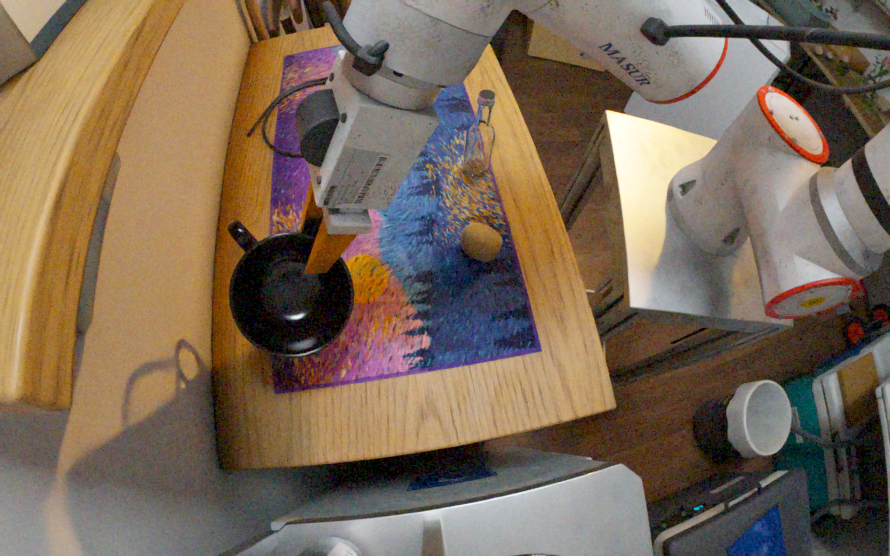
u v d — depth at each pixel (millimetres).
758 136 318
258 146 541
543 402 416
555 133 1691
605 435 1218
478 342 439
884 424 529
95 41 89
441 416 409
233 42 563
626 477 401
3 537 93
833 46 1096
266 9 692
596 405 414
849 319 1306
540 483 420
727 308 442
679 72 168
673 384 1280
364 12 159
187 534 279
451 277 467
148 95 319
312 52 627
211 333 439
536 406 414
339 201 252
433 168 525
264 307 369
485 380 424
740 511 734
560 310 455
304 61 616
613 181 524
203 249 447
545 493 396
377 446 396
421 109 213
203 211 455
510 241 486
